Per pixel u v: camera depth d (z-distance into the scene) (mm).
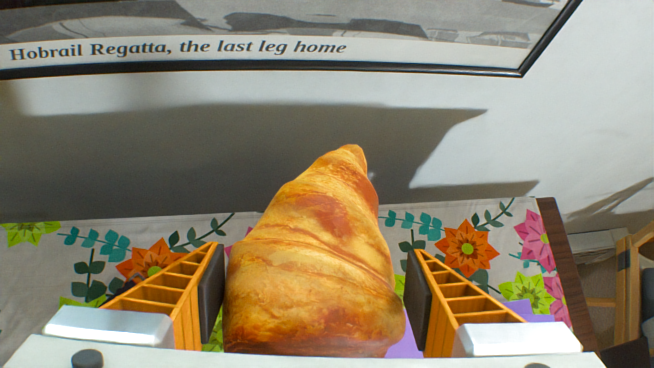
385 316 158
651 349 1001
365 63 598
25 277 484
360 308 151
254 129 720
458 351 109
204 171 809
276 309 145
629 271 1176
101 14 460
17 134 625
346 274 155
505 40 596
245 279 153
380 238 179
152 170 779
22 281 482
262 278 150
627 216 1454
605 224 1489
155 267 523
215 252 161
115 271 511
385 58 600
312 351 147
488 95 727
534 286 608
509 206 652
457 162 919
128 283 501
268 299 146
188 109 651
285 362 91
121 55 520
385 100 703
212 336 505
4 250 490
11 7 421
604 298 1490
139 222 540
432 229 613
